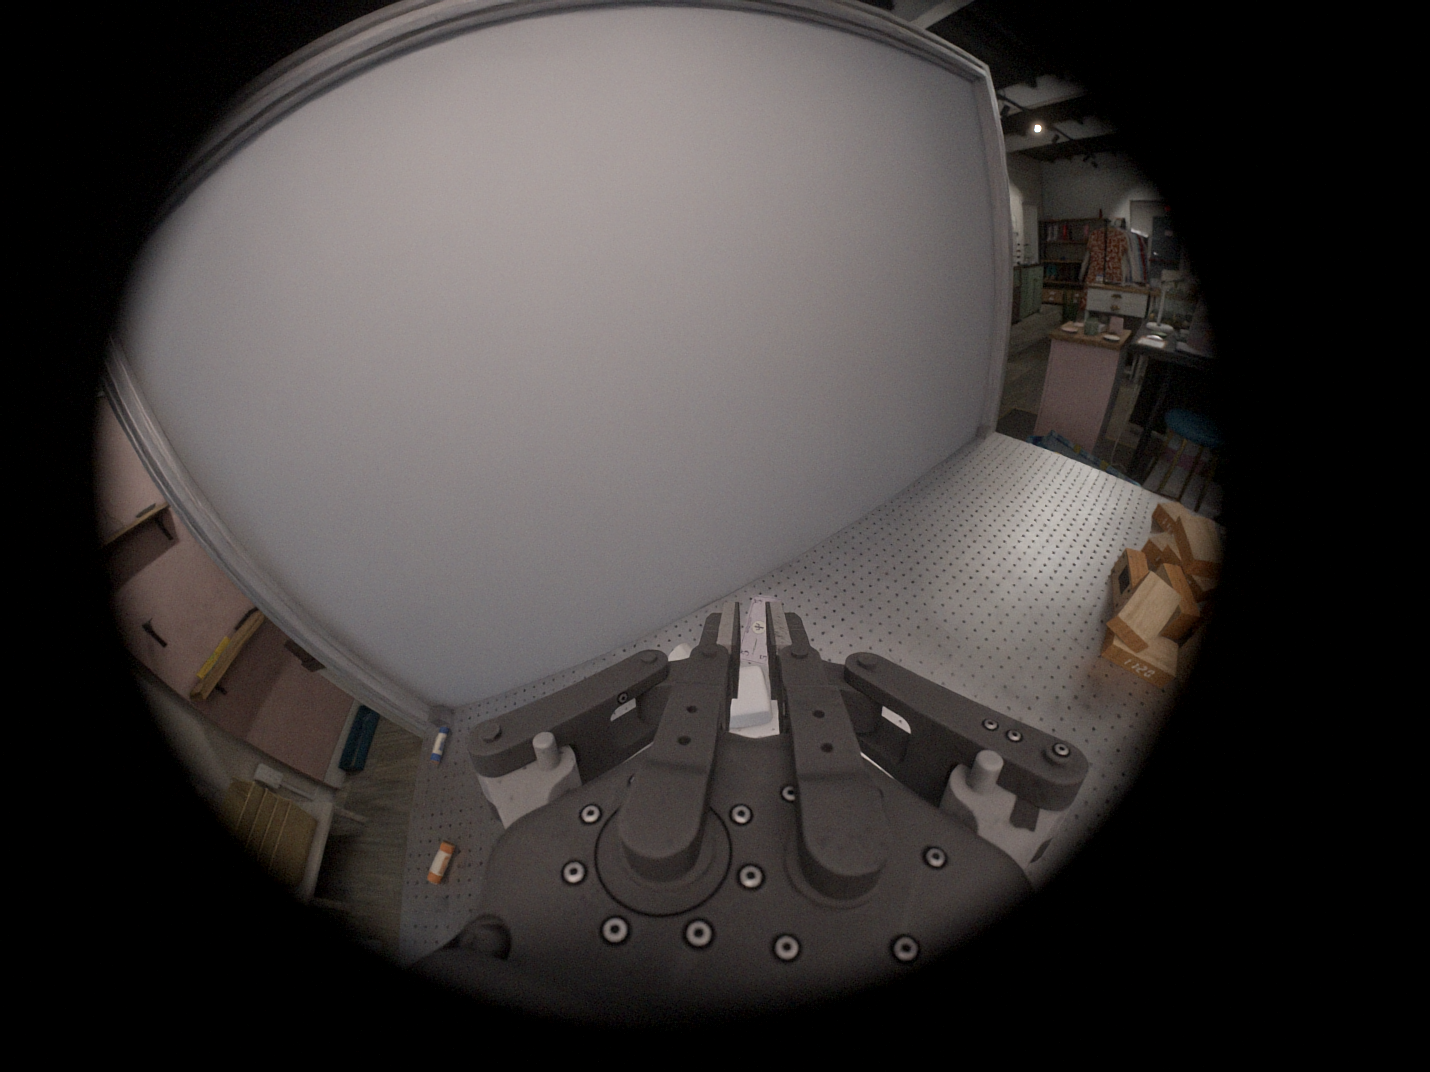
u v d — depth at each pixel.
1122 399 1.330
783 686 0.067
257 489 0.289
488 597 0.481
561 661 0.596
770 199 0.368
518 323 0.346
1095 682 0.220
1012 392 2.026
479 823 0.348
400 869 0.570
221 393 0.229
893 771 0.050
